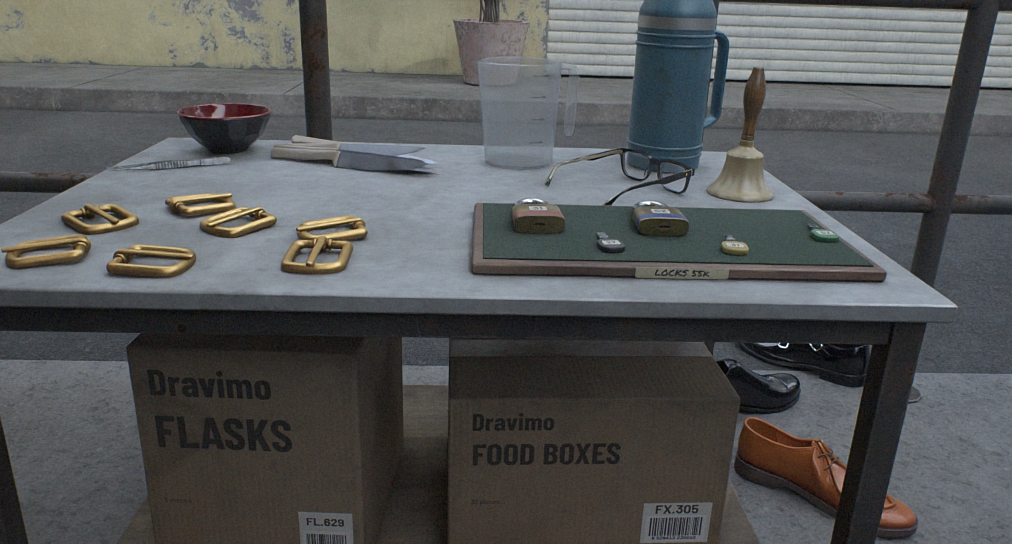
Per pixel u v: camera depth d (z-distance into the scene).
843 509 0.786
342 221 0.797
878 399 0.723
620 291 0.680
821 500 1.295
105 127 4.082
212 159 1.054
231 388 0.826
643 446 0.928
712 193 0.994
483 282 0.689
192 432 0.847
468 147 1.220
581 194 0.979
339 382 0.822
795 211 0.888
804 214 0.878
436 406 1.298
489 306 0.662
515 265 0.704
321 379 0.821
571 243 0.755
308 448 0.851
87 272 0.680
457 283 0.685
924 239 1.553
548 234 0.779
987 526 1.273
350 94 4.555
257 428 0.843
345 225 0.829
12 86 4.440
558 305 0.663
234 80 4.945
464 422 0.901
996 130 4.710
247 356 0.814
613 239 0.752
